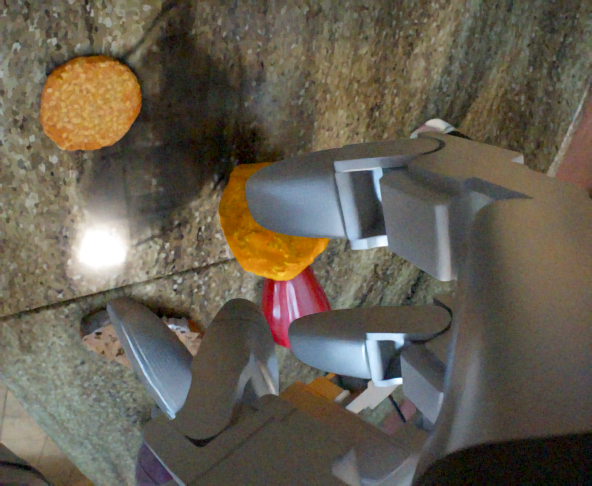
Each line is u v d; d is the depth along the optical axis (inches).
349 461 2.66
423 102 12.10
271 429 2.82
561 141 12.03
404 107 11.87
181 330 13.04
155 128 8.65
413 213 3.53
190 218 10.90
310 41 8.96
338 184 4.28
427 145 4.01
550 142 12.46
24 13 5.57
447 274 3.46
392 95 11.32
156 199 9.93
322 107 10.49
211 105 8.95
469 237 2.55
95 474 19.35
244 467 2.55
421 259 3.68
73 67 6.62
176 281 12.23
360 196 4.43
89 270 10.31
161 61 7.67
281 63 9.05
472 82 12.52
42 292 9.93
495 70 12.65
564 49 10.76
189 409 3.15
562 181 2.68
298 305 12.87
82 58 6.64
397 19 9.53
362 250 16.02
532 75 12.29
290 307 12.89
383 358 5.43
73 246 9.56
